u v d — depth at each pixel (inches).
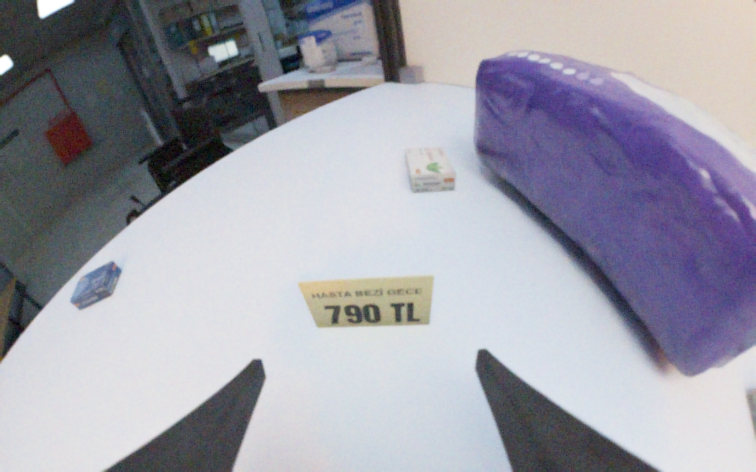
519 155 6.69
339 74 28.39
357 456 5.02
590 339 5.22
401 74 19.15
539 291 6.25
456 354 5.82
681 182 2.51
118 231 95.17
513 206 8.23
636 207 3.72
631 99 3.05
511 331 5.84
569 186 5.40
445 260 7.38
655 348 4.54
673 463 3.03
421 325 6.40
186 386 6.57
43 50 76.21
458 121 13.04
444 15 13.83
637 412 3.98
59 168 140.90
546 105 4.87
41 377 7.92
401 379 5.76
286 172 12.12
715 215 2.02
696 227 2.47
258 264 8.66
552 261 6.69
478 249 7.40
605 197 4.45
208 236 10.28
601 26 7.43
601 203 4.62
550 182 5.98
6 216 120.53
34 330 10.03
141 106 166.00
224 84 116.45
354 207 9.47
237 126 137.42
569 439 1.98
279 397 6.01
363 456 5.00
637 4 4.57
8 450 6.05
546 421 2.27
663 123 2.55
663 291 3.58
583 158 4.61
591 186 4.72
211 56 102.82
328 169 11.51
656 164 2.90
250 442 5.51
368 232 8.56
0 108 80.14
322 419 5.57
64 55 96.41
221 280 8.59
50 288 86.71
